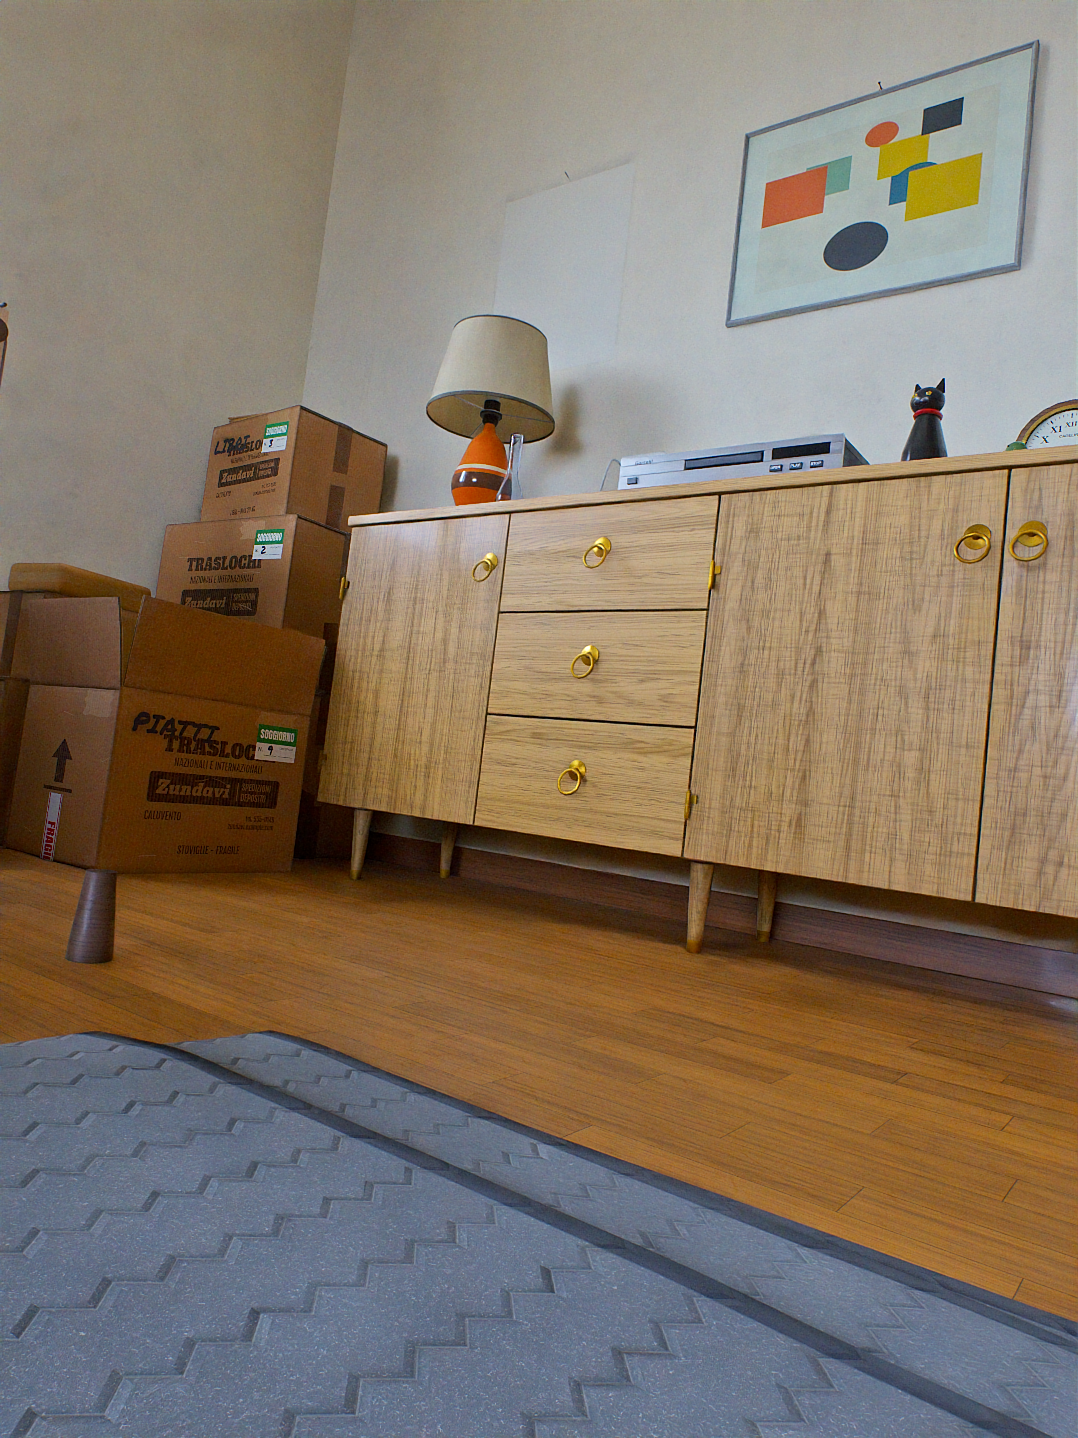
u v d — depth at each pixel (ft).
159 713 6.057
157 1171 1.747
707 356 7.224
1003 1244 2.009
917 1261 1.884
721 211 7.306
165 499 8.777
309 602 7.886
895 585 4.764
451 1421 1.164
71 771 6.065
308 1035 2.938
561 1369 1.294
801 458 5.264
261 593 7.839
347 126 10.068
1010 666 4.417
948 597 4.612
